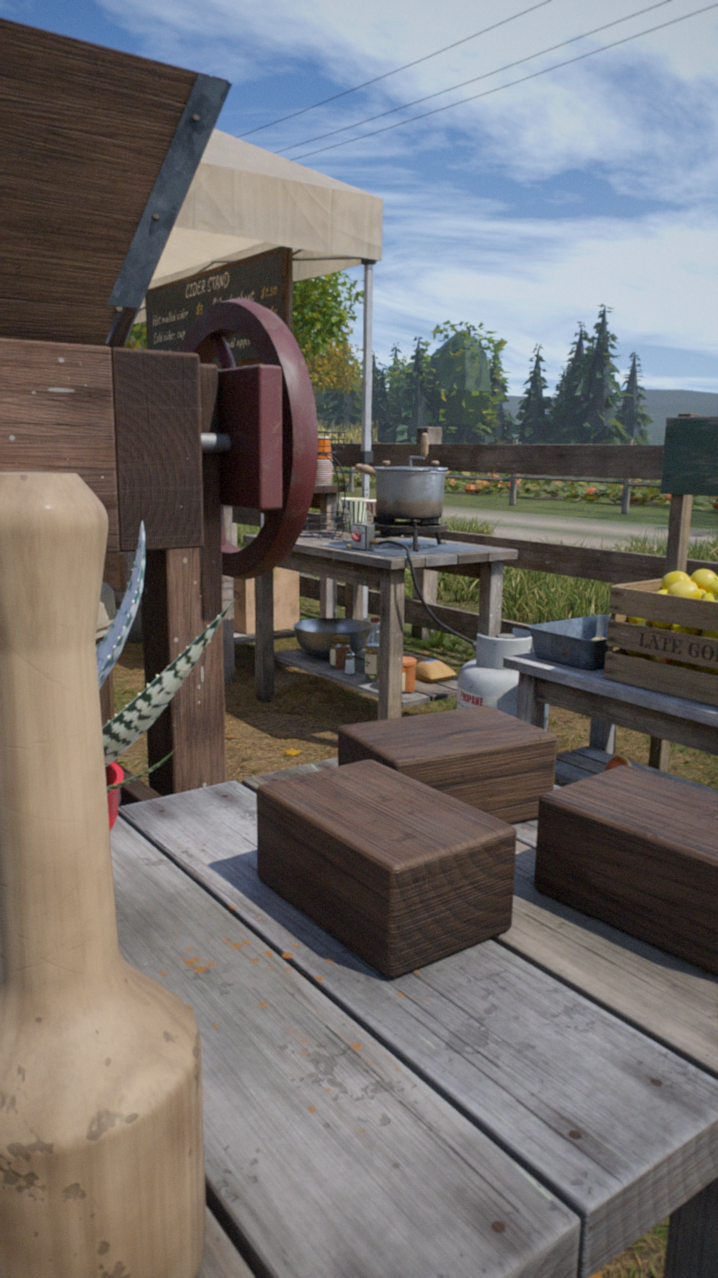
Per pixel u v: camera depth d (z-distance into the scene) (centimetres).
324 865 46.8
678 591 225.2
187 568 101.5
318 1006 41.5
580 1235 31.0
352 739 61.4
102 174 75.8
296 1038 39.2
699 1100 35.8
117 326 83.5
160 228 80.8
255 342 102.0
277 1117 34.6
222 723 107.8
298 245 368.3
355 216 379.4
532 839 59.7
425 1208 30.5
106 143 74.7
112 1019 25.3
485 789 59.9
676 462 259.8
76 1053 24.4
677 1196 34.1
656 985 43.4
